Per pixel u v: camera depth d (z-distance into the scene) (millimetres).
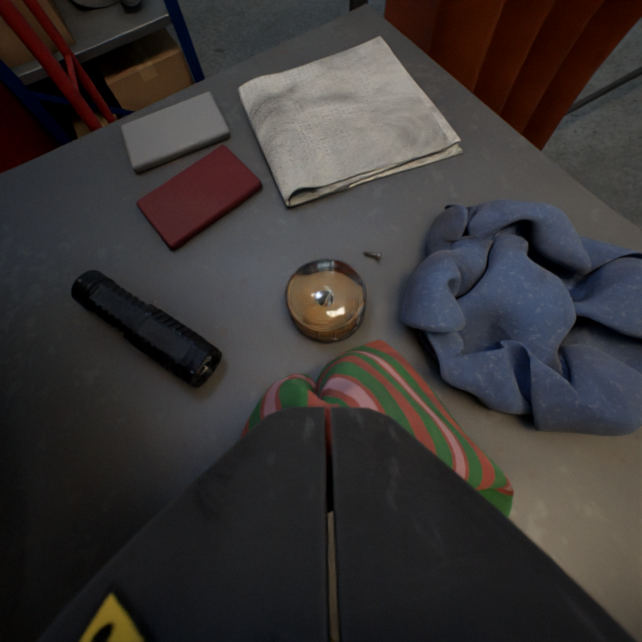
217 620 50
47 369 344
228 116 453
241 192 389
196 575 56
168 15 1114
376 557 58
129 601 53
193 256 377
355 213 377
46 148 1111
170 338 308
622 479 268
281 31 1932
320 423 97
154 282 369
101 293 336
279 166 386
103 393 329
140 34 1116
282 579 55
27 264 395
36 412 329
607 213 348
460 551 59
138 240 392
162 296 362
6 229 417
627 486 267
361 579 54
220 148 417
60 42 947
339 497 70
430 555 58
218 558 58
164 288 365
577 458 273
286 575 55
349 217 376
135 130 442
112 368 338
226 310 349
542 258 335
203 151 434
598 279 289
